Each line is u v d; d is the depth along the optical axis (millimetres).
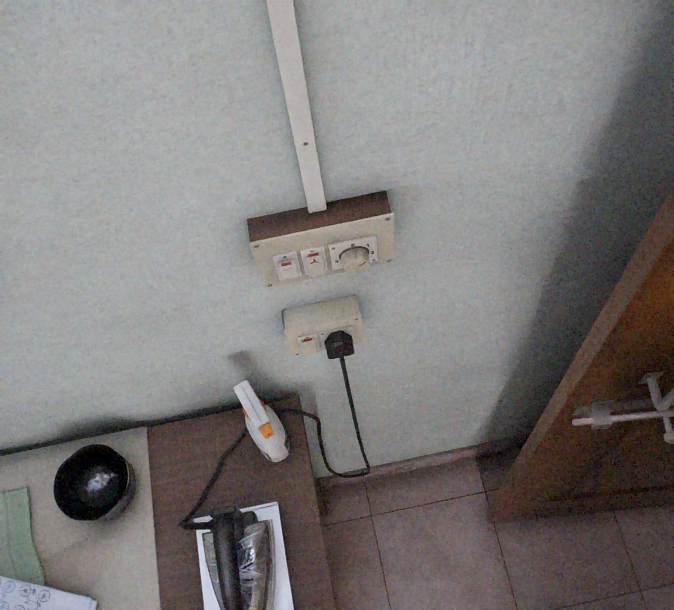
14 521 1254
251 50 609
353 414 1356
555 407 1104
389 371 1340
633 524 1935
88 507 1237
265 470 1273
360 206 819
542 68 696
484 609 1877
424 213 885
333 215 817
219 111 665
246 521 1171
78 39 567
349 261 845
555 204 925
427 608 1887
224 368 1185
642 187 928
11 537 1244
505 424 1827
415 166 797
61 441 1339
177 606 1191
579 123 784
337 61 639
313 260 850
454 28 630
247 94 653
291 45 598
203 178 746
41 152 669
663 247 655
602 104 763
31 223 758
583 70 710
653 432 1253
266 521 1182
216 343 1096
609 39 679
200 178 745
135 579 1203
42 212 745
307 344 1058
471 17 623
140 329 1010
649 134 827
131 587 1198
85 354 1046
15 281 847
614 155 852
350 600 1909
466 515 1976
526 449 1352
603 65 709
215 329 1054
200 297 963
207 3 560
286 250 834
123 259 849
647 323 806
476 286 1092
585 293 1193
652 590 1866
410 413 1594
